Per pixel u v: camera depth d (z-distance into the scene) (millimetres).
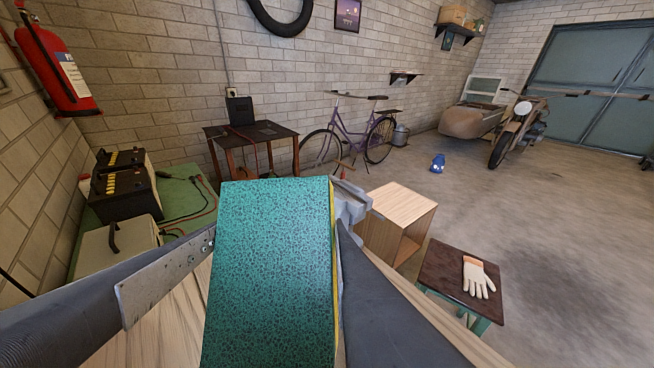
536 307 1263
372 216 1374
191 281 389
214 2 1482
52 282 605
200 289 378
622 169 3293
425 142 4047
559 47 4155
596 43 3819
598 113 4019
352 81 2683
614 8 3450
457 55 4298
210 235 117
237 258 113
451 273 928
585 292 1367
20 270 519
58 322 53
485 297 827
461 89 5192
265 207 119
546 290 1366
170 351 295
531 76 4513
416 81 3681
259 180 125
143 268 76
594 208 2261
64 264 685
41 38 907
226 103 1686
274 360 98
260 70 1890
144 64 1392
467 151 3700
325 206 116
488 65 4878
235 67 1750
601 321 1208
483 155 3558
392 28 2761
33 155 754
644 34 3446
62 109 1033
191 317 335
